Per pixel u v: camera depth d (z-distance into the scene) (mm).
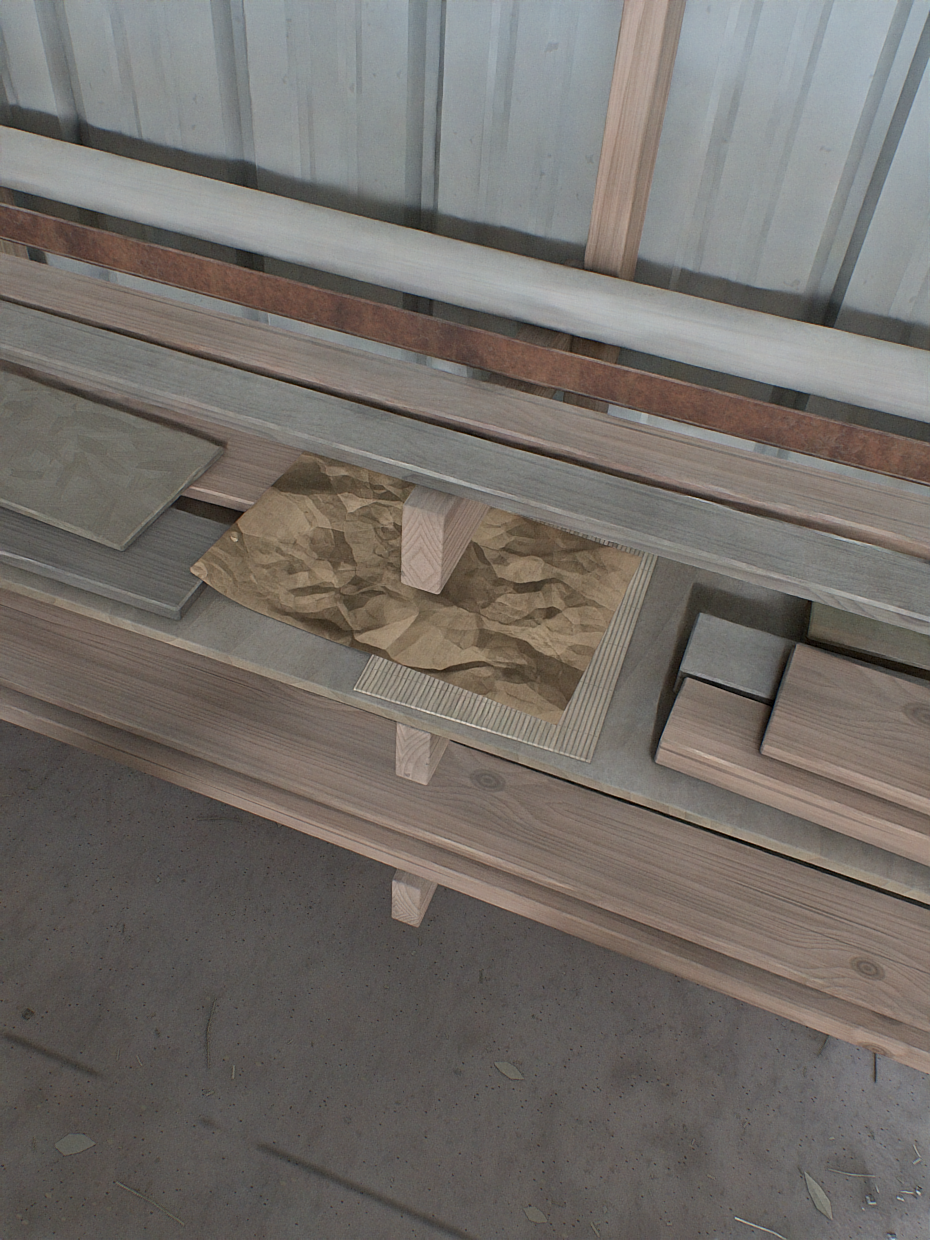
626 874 1258
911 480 939
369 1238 1308
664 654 1148
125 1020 1469
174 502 1267
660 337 1022
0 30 1303
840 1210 1363
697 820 1014
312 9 1150
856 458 944
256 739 1359
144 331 1001
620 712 1089
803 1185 1379
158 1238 1295
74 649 1443
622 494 880
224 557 1183
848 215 1112
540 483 883
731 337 1002
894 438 919
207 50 1222
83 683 1404
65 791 1711
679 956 1212
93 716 1383
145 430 1307
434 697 1084
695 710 1047
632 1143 1399
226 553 1187
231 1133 1379
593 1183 1364
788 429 948
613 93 970
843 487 903
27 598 1502
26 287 1038
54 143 1158
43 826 1666
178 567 1166
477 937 1581
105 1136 1368
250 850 1658
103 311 1019
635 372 964
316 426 918
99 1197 1322
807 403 1243
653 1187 1366
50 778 1726
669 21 935
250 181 1334
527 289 1043
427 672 1103
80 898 1587
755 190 1110
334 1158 1365
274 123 1250
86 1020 1466
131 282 1482
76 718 1389
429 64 1162
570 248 1221
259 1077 1427
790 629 1185
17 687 1405
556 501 869
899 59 1008
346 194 1279
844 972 1192
